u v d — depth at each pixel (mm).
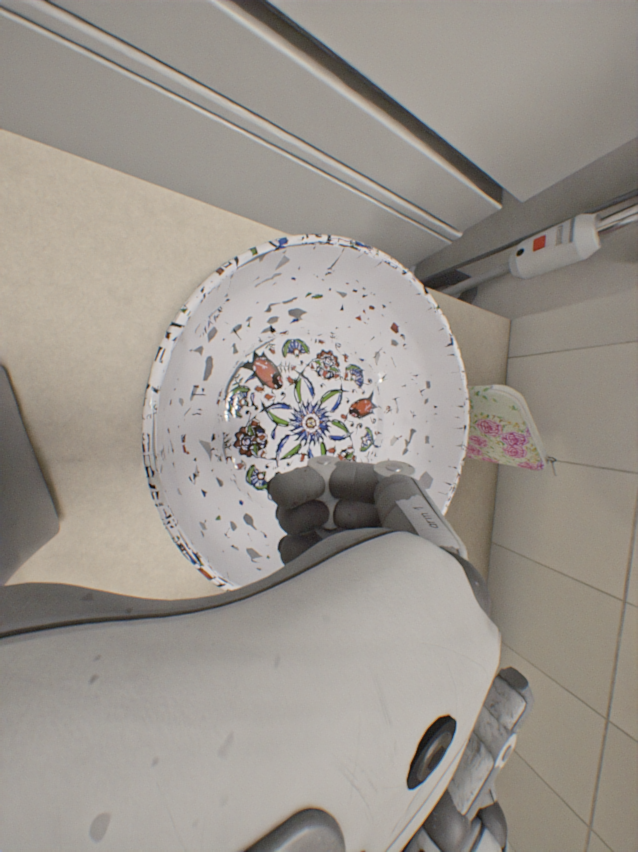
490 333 386
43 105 250
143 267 186
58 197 163
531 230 390
